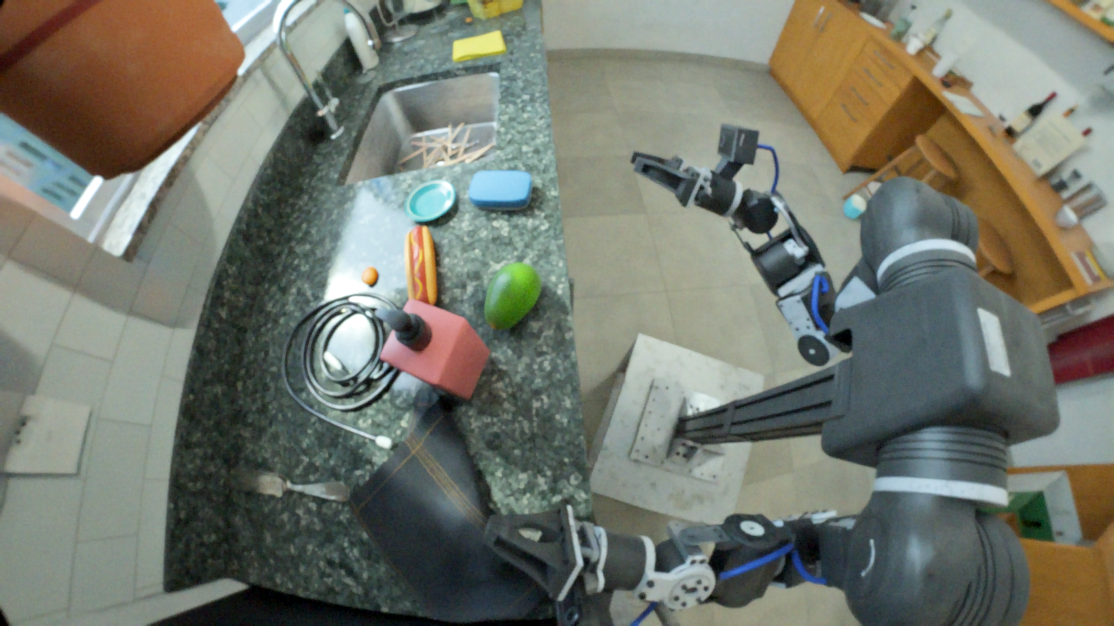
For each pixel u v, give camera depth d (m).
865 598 0.131
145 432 0.254
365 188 0.592
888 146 1.615
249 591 0.311
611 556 0.244
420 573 0.339
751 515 0.312
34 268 0.140
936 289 0.163
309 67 0.609
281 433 0.404
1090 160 0.590
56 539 0.121
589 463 1.101
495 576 0.337
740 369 0.893
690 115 2.052
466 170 0.601
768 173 1.850
